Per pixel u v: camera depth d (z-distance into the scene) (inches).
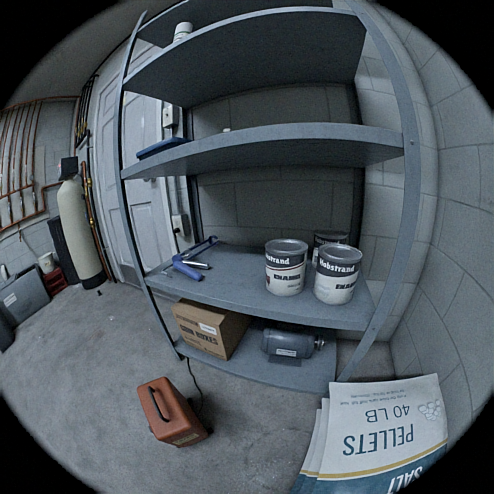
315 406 19.00
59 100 24.57
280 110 20.12
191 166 18.18
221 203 30.08
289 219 26.75
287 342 22.49
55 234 44.87
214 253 28.65
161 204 35.59
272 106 20.20
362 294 15.36
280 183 25.03
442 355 9.44
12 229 25.35
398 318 24.70
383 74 10.27
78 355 24.16
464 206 8.86
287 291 16.52
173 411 12.96
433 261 16.79
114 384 20.84
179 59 9.78
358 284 17.11
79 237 46.73
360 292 15.72
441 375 7.76
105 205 46.17
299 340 22.20
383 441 4.29
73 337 28.85
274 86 18.44
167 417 12.05
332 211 23.67
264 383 21.36
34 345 18.86
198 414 18.89
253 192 27.18
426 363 12.15
